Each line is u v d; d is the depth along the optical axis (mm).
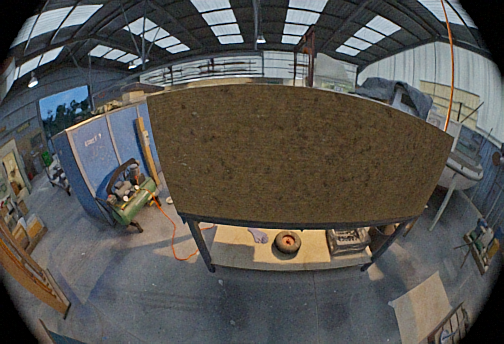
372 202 634
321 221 728
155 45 6703
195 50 8807
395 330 438
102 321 520
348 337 604
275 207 704
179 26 4851
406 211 646
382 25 2980
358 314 767
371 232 1307
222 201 719
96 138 1280
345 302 915
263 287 1170
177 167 647
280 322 866
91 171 1246
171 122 539
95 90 6613
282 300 1046
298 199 666
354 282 1068
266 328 827
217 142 567
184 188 706
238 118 512
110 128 1484
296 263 1166
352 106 433
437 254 868
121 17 2769
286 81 10423
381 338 448
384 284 931
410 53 3288
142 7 2786
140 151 2194
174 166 646
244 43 8082
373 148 496
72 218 1507
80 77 4824
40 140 2879
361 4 2269
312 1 3281
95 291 760
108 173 1540
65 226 1308
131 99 2153
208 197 717
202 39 7048
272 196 671
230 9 4276
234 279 1242
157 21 4225
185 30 5466
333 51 7503
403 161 495
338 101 435
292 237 1354
